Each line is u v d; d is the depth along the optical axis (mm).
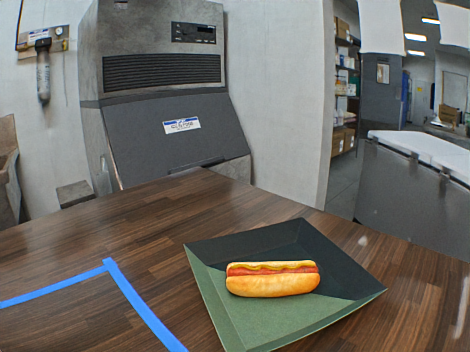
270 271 373
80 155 1526
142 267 437
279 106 1282
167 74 1190
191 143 1220
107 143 994
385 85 4396
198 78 1319
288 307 346
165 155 1121
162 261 457
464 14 501
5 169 724
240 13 1274
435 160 892
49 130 1321
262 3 1146
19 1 818
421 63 7132
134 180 1007
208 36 1285
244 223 588
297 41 1085
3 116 1026
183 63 1233
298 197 1347
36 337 234
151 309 343
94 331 283
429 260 394
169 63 1178
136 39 1019
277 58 1200
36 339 230
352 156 3885
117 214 625
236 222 593
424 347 216
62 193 1348
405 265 398
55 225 552
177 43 1173
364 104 4852
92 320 302
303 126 1209
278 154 1375
